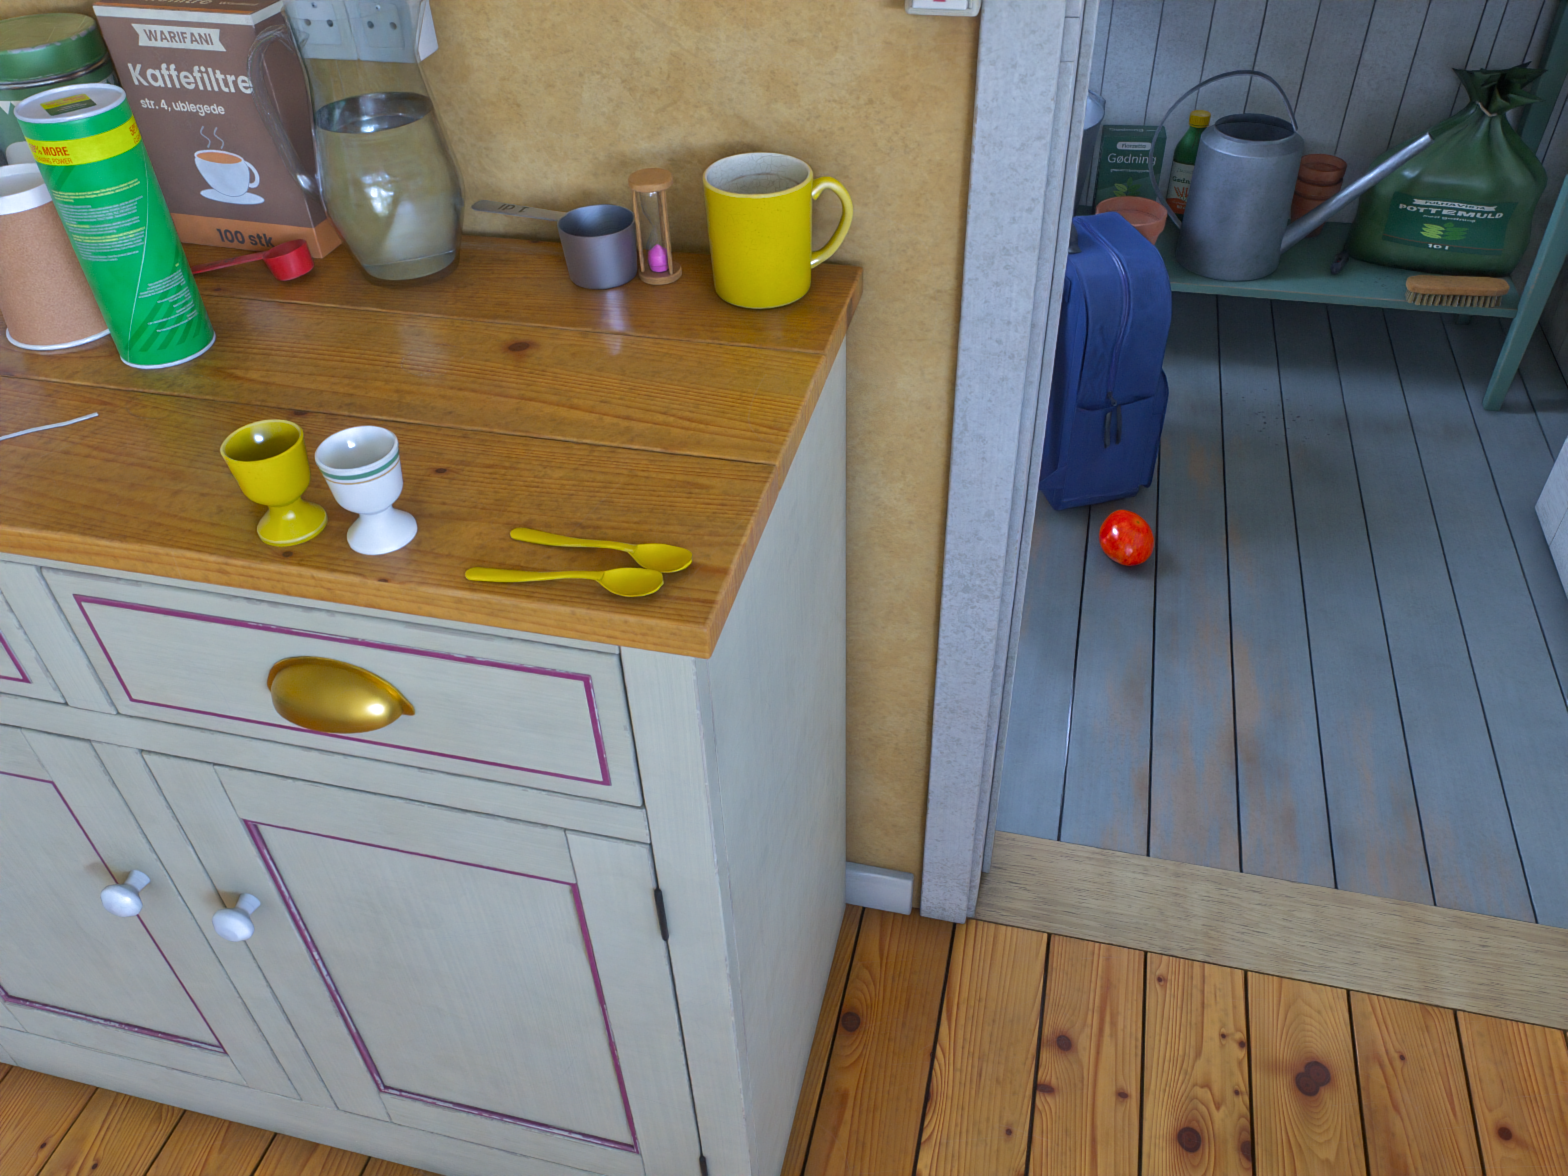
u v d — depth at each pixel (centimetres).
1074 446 200.9
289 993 109.1
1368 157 246.2
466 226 104.7
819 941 132.9
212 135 96.0
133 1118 134.6
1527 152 216.6
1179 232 248.0
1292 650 183.8
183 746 87.0
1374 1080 132.9
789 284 90.3
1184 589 195.2
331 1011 109.4
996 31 83.3
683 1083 101.5
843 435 105.5
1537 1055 134.4
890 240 96.1
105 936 112.6
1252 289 228.9
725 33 88.9
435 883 92.0
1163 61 244.1
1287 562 199.3
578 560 69.4
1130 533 196.0
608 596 66.9
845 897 150.4
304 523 71.6
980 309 96.7
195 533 72.6
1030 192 89.8
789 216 86.7
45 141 77.1
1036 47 83.3
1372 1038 136.6
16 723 90.6
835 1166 127.9
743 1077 99.6
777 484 76.4
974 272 94.8
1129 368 193.6
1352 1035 137.8
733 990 90.9
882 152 91.7
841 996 142.9
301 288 96.6
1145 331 189.9
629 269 94.7
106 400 84.6
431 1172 128.9
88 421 82.6
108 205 80.1
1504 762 165.9
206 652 78.7
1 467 78.7
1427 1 226.6
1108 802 163.2
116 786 93.4
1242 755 168.5
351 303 94.4
